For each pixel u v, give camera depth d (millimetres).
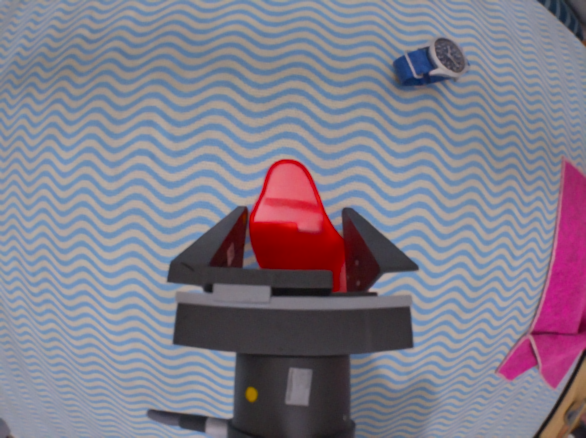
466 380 254
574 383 434
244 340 94
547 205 232
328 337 94
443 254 227
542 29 202
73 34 171
